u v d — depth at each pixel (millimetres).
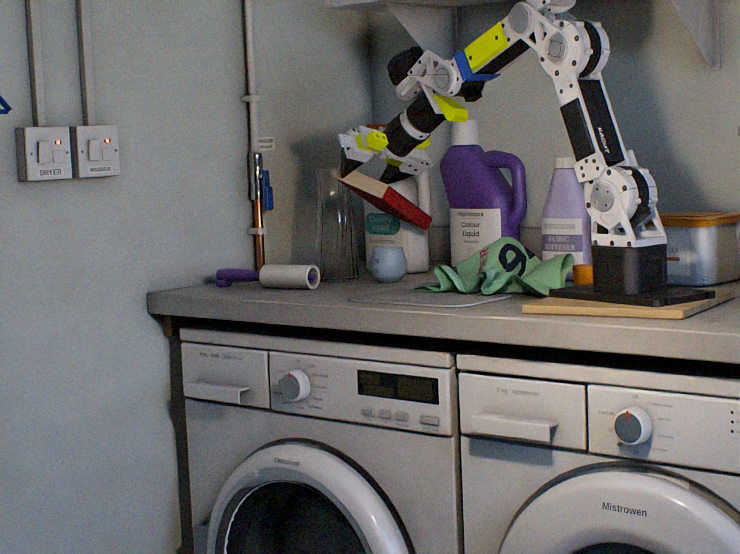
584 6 2428
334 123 2701
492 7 2561
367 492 2055
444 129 2668
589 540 1776
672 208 2354
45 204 2180
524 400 1861
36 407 2182
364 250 2786
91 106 2223
